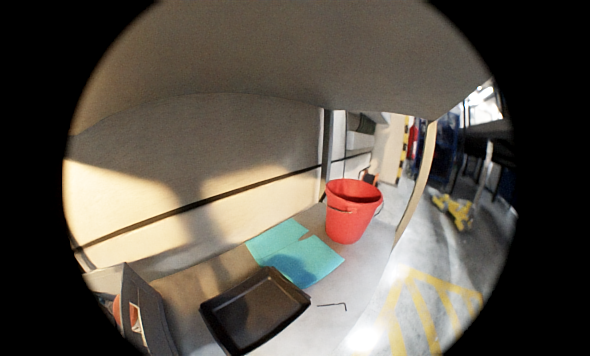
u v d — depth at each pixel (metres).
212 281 0.257
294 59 0.126
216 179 0.370
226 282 0.266
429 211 0.831
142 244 0.198
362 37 0.058
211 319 0.138
